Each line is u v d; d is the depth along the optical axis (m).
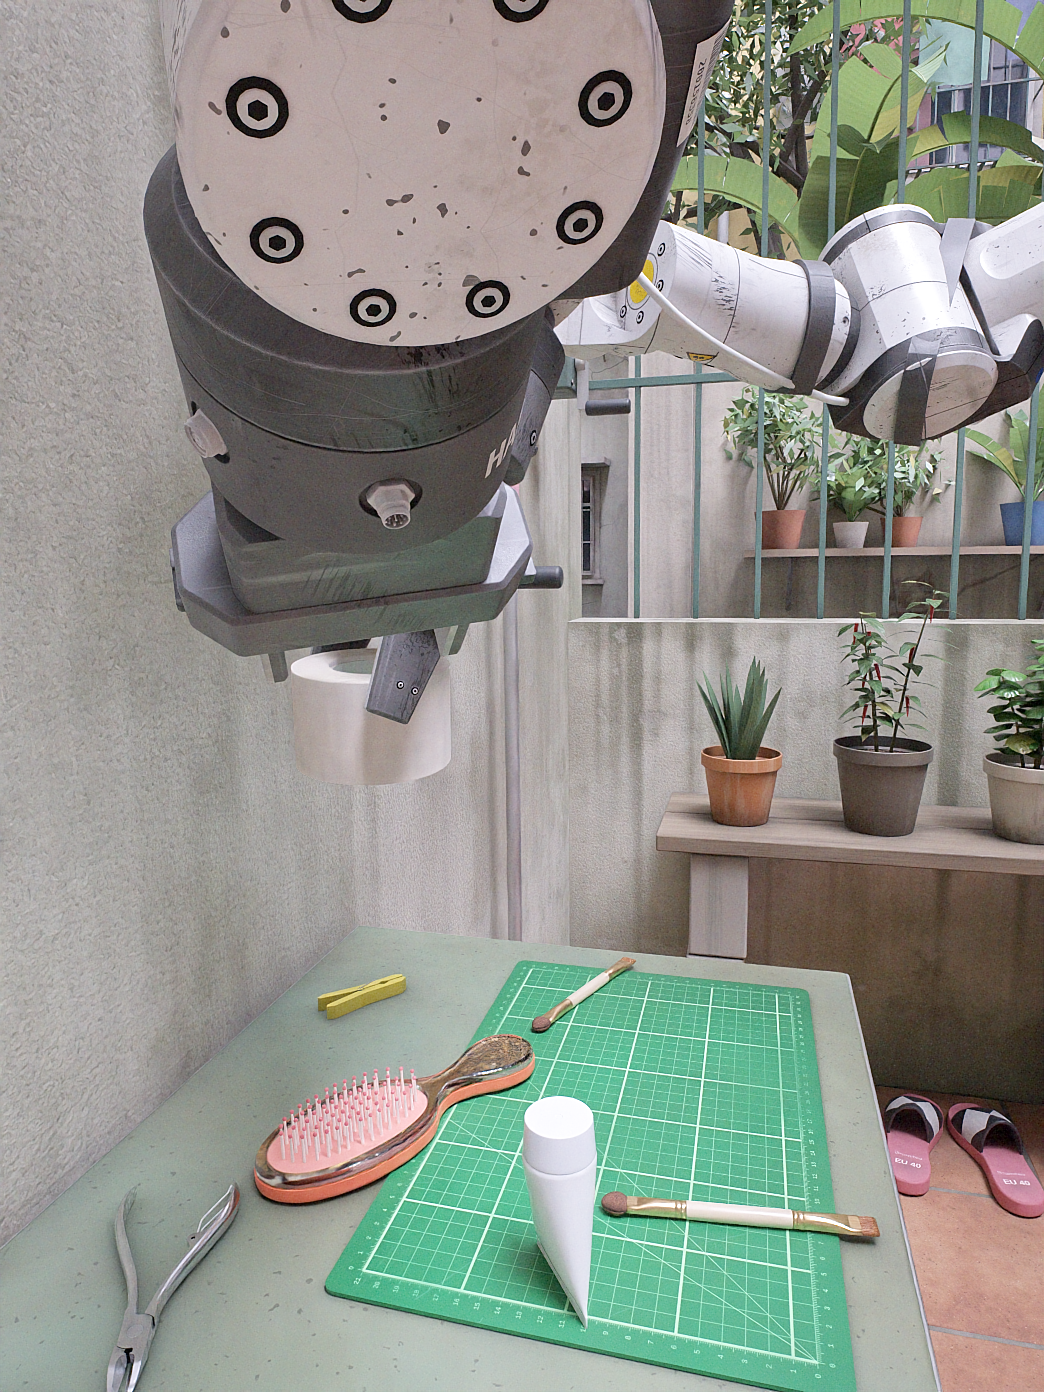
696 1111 0.536
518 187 0.120
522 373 0.202
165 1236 0.442
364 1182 0.471
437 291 0.133
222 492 0.226
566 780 1.831
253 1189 0.476
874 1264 0.418
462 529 0.262
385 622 0.297
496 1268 0.416
